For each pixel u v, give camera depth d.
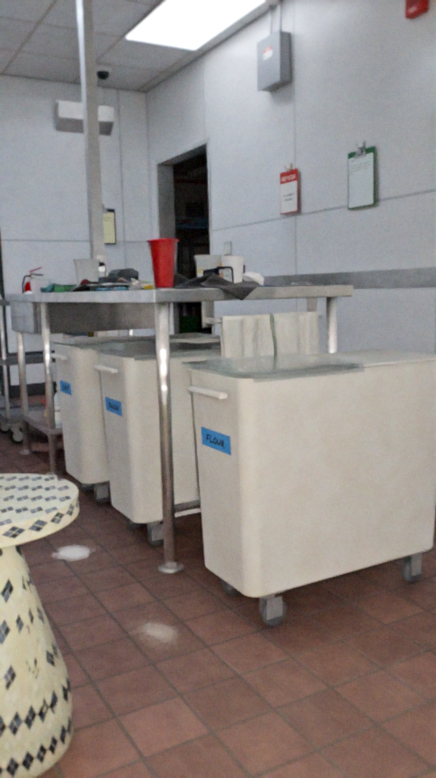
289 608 1.921
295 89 4.332
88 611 1.934
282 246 4.608
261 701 1.491
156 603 1.972
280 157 4.539
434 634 1.758
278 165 4.567
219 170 5.256
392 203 3.675
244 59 4.815
